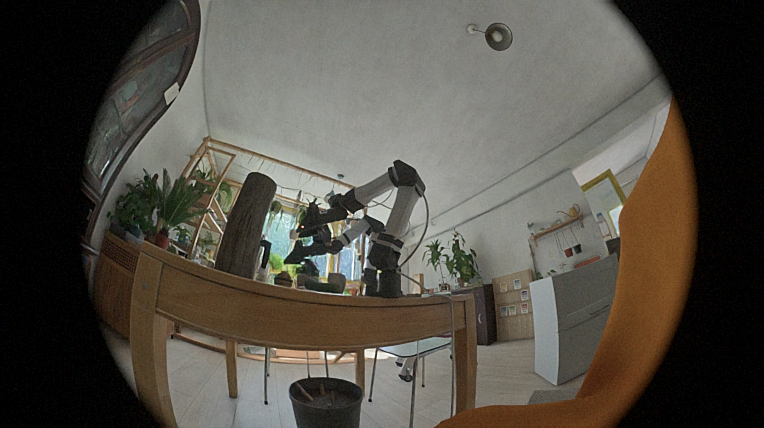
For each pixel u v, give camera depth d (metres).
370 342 0.303
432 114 1.657
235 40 0.674
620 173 1.718
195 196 0.937
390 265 0.486
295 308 0.257
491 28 0.591
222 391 0.383
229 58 0.803
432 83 1.342
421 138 1.957
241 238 0.321
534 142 1.784
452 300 0.474
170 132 0.738
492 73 1.146
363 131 1.869
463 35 0.884
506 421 0.119
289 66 1.093
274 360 1.119
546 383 0.500
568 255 1.396
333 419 0.333
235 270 0.287
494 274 2.370
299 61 1.072
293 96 1.384
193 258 1.030
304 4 0.612
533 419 0.092
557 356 0.530
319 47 0.992
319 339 0.254
